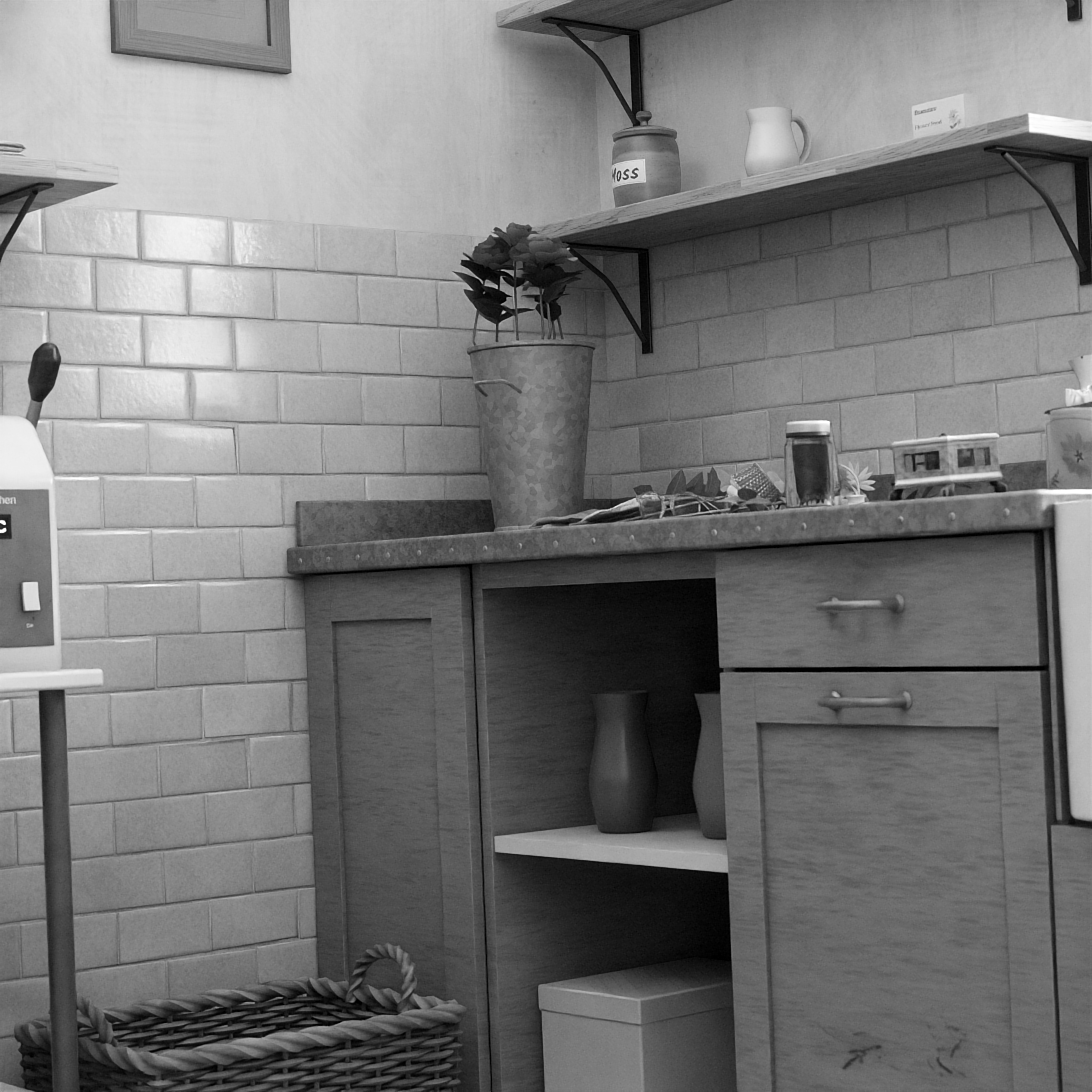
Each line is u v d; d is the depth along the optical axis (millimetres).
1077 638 2507
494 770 3352
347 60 3768
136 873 3471
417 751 3455
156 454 3522
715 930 3598
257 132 3659
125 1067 3005
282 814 3629
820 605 2760
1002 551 2606
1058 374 3334
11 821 3352
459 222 3892
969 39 3450
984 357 3434
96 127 3487
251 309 3633
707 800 3171
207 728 3554
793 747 2869
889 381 3575
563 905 3418
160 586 3516
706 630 3613
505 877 3356
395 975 3506
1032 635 2576
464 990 3365
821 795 2834
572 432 3629
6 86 3400
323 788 3628
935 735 2695
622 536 3043
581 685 3457
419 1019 3203
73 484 3434
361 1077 3153
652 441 3985
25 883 3361
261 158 3661
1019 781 2593
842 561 2791
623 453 4041
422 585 3425
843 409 3649
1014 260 3388
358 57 3782
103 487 3465
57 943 2927
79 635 3430
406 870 3480
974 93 3445
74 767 3416
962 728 2665
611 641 3495
